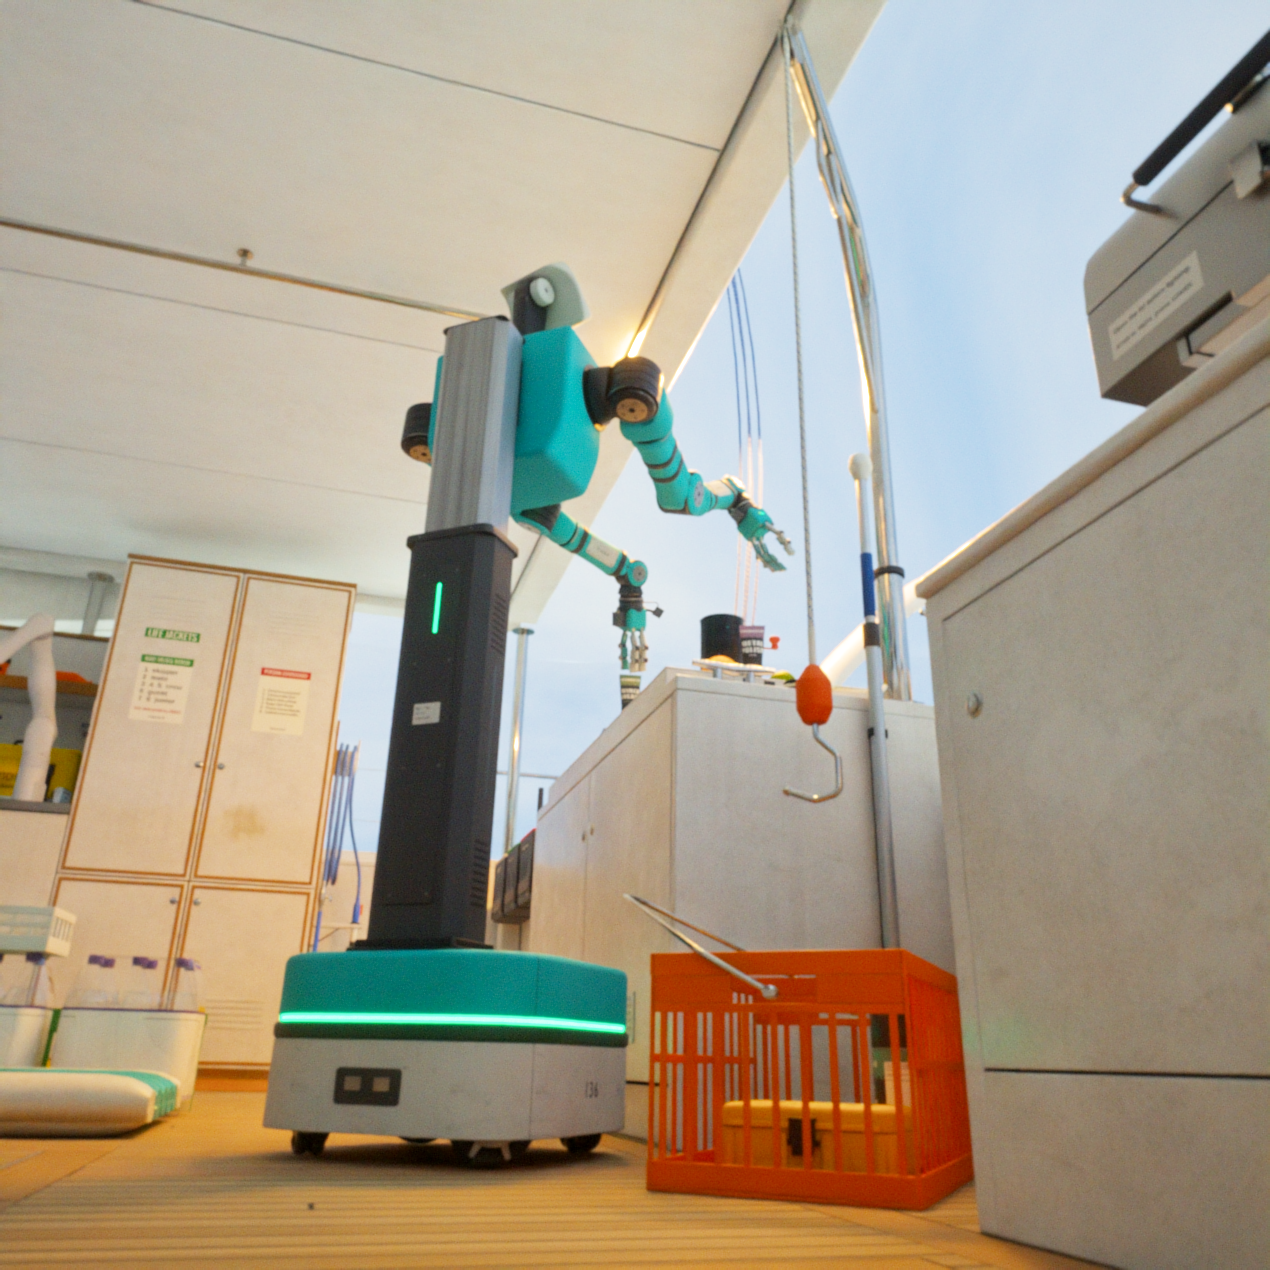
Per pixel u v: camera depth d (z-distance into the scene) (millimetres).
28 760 3879
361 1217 930
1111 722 853
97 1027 2218
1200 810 754
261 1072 3736
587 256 2866
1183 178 1109
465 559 1696
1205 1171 711
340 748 4311
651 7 2183
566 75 2339
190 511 4279
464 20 2221
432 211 2726
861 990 1158
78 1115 1635
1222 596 760
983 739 1019
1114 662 859
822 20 2152
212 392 3500
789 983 1576
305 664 4270
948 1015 1375
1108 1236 786
